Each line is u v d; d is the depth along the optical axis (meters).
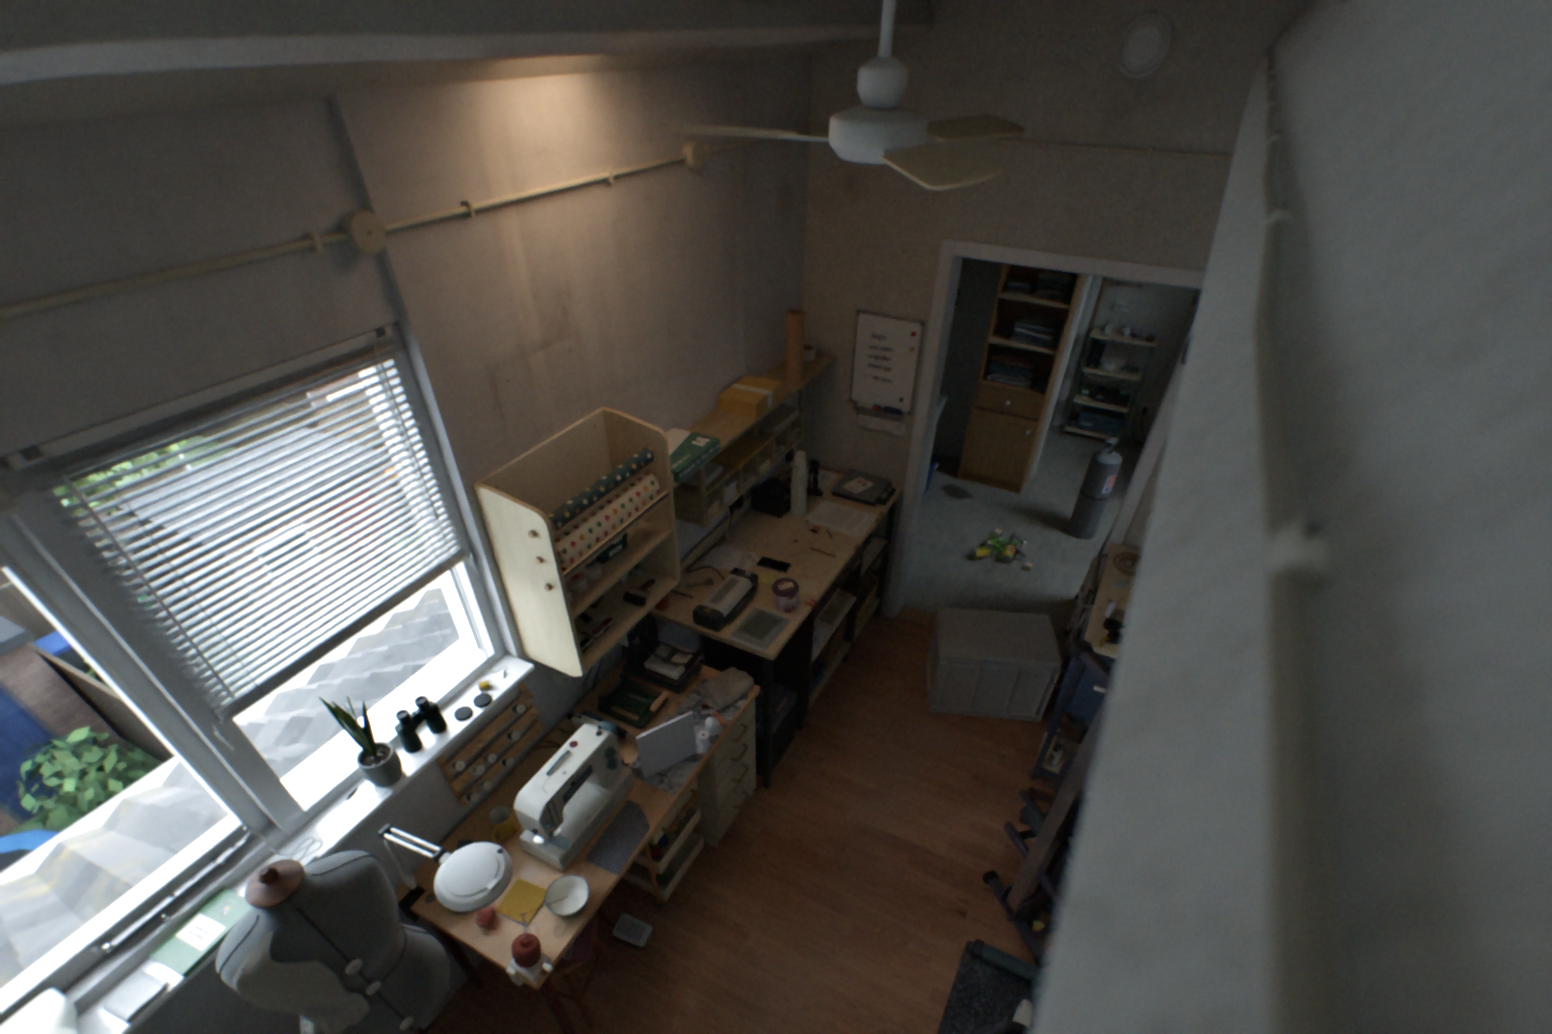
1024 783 3.456
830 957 2.808
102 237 1.150
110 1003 1.539
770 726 3.113
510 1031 2.583
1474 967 0.064
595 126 1.947
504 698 2.400
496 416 1.971
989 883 3.017
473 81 1.594
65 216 1.105
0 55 0.666
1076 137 2.578
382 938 1.599
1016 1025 1.647
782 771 3.491
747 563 3.237
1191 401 0.254
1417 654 0.094
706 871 3.081
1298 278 0.255
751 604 3.023
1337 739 0.094
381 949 1.615
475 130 1.638
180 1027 1.707
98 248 1.150
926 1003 2.682
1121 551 3.364
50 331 1.131
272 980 1.447
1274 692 0.100
